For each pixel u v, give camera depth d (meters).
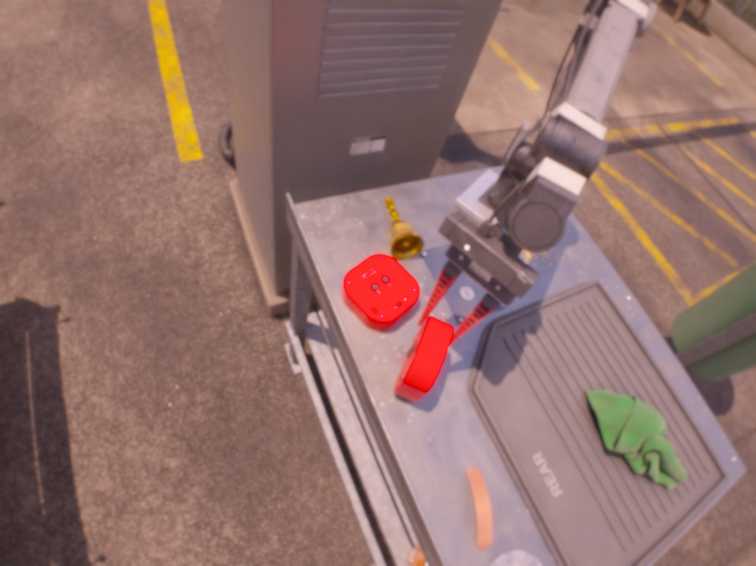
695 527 1.324
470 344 0.687
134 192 1.609
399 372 0.636
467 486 0.564
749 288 1.204
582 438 0.630
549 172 0.416
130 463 1.115
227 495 1.130
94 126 1.753
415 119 0.947
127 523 1.033
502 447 0.599
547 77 2.817
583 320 0.753
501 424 0.618
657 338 0.777
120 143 1.729
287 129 0.821
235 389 1.296
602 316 0.771
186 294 1.430
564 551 0.526
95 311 1.326
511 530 0.542
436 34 0.763
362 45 0.724
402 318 0.687
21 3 2.174
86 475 1.070
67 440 1.104
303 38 0.667
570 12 3.692
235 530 1.086
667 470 0.597
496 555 0.521
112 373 1.236
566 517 0.559
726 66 4.115
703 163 2.702
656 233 2.152
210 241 1.563
